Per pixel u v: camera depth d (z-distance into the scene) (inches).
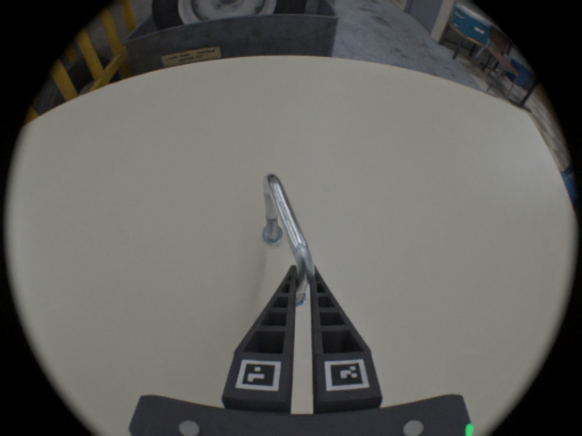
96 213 10.12
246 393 2.68
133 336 8.18
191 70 14.46
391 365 8.26
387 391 7.84
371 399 2.55
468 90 15.91
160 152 11.55
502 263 9.98
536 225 11.07
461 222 10.76
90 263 9.15
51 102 23.91
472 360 8.15
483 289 9.46
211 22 28.53
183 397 7.44
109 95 13.78
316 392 2.75
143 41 28.36
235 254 9.75
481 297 9.31
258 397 2.63
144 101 13.22
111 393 6.98
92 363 7.38
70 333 7.72
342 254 9.93
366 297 9.30
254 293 9.22
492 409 6.92
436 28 88.36
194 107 12.85
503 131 14.30
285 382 2.89
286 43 34.06
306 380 8.04
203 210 10.40
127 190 10.66
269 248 9.91
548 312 8.76
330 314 4.58
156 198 10.54
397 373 8.13
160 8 26.13
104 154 11.53
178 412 2.13
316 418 2.19
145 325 8.41
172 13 28.05
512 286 9.49
